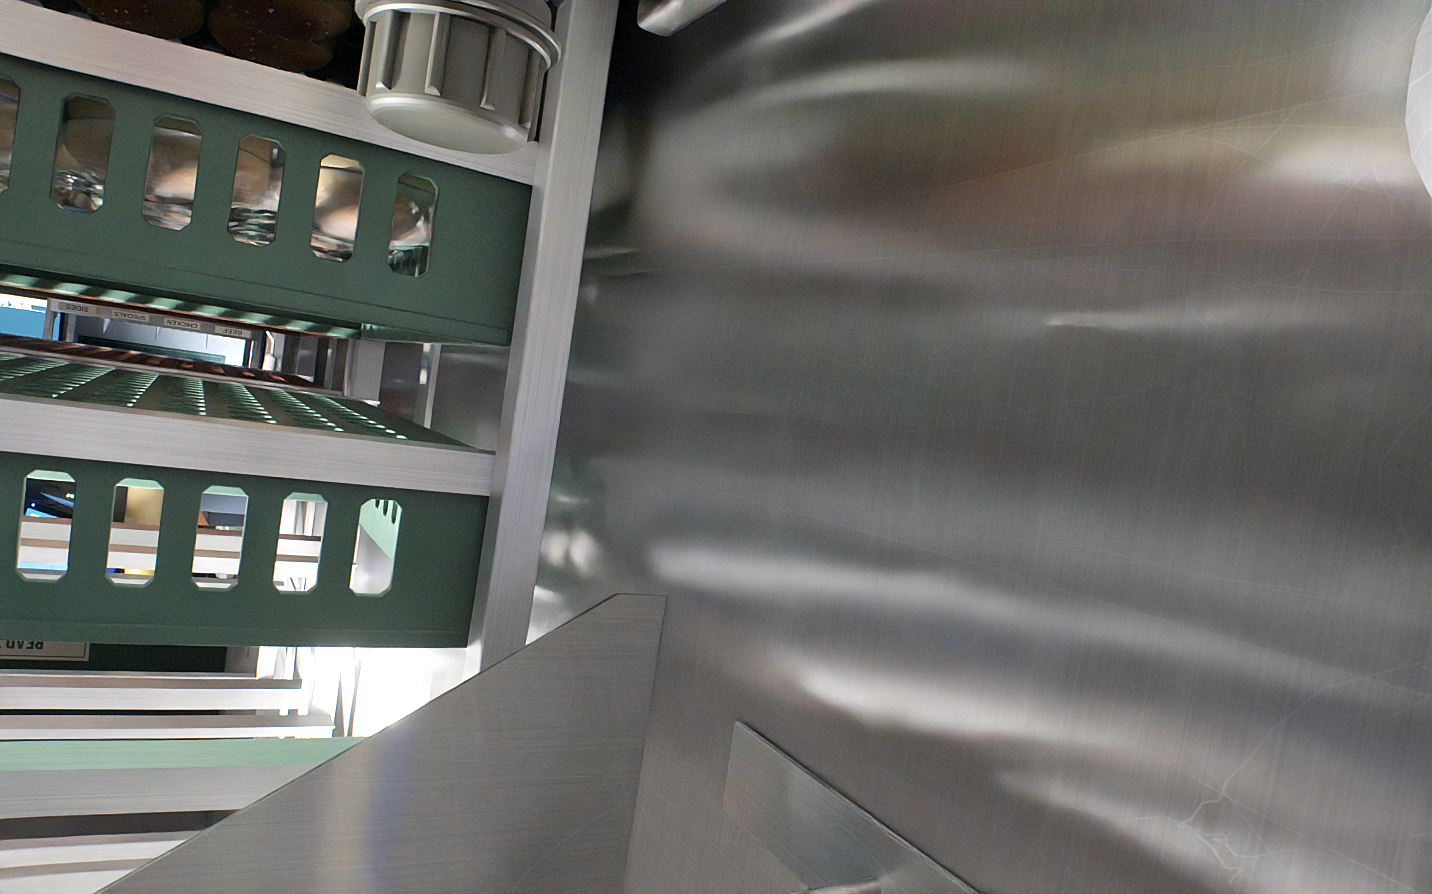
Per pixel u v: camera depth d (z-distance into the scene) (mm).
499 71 221
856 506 318
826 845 308
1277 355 199
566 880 424
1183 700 210
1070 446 245
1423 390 174
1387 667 174
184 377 847
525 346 473
